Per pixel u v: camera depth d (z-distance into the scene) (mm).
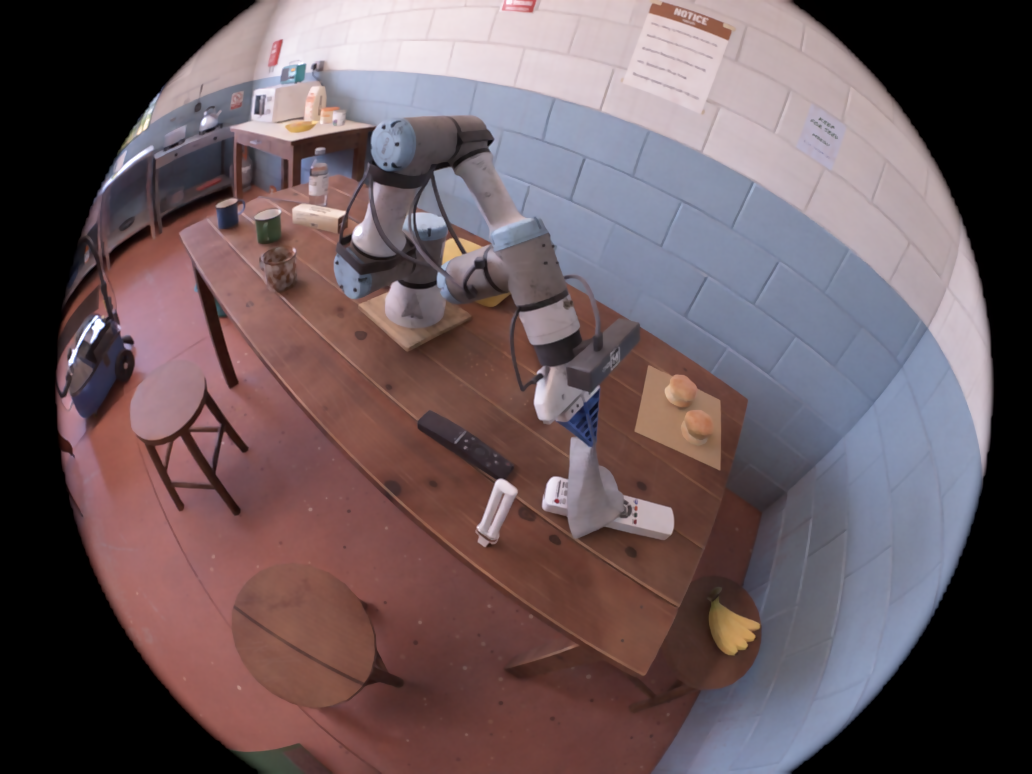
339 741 657
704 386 896
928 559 393
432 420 619
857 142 687
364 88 1653
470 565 503
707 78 893
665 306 1460
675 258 1334
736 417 846
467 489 573
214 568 894
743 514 1591
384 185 473
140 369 1258
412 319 755
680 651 706
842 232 901
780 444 1413
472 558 499
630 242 1405
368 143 1860
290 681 482
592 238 1488
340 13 1371
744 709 686
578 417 502
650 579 528
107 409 1031
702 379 914
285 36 1673
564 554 534
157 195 1809
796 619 820
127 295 1528
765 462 1495
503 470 594
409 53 1395
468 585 1151
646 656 438
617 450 693
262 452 1254
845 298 999
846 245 915
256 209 1040
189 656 616
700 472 701
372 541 1168
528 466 627
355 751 649
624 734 851
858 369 1066
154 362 1320
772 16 554
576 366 399
